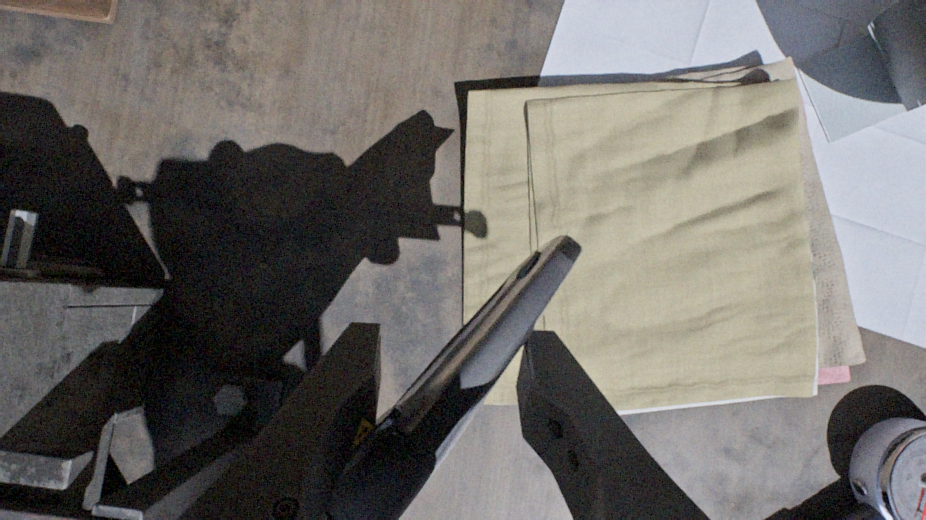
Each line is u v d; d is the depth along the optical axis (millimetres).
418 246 288
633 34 299
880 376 291
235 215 285
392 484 151
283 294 283
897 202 297
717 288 273
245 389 272
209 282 283
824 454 287
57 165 284
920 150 299
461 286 287
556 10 299
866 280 293
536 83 296
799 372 272
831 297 275
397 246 287
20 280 187
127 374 248
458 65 295
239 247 284
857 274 293
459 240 288
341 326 283
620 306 271
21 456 175
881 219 296
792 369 273
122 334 240
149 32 291
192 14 292
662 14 300
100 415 232
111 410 240
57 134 285
